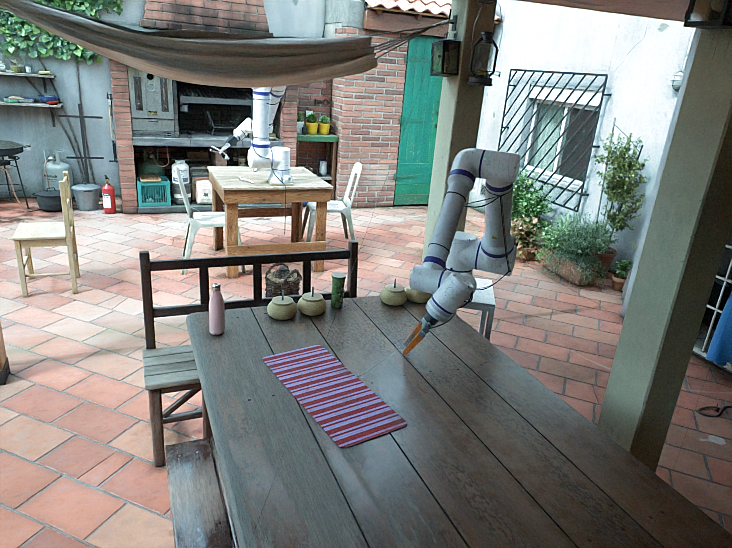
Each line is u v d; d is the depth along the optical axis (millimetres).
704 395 3586
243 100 6521
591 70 5842
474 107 3344
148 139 6183
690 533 1396
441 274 2128
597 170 5854
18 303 4067
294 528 1308
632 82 5391
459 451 1615
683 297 2060
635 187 5202
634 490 1523
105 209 6324
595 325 4471
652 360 2151
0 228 5588
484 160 2303
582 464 1606
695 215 1948
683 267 2007
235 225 4673
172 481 1892
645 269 2149
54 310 4005
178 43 2823
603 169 5780
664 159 4217
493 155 2300
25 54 6164
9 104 6084
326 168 7456
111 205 6317
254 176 4991
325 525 1323
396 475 1502
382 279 5068
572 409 1868
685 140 1964
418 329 2130
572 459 1623
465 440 1665
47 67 6357
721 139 1851
